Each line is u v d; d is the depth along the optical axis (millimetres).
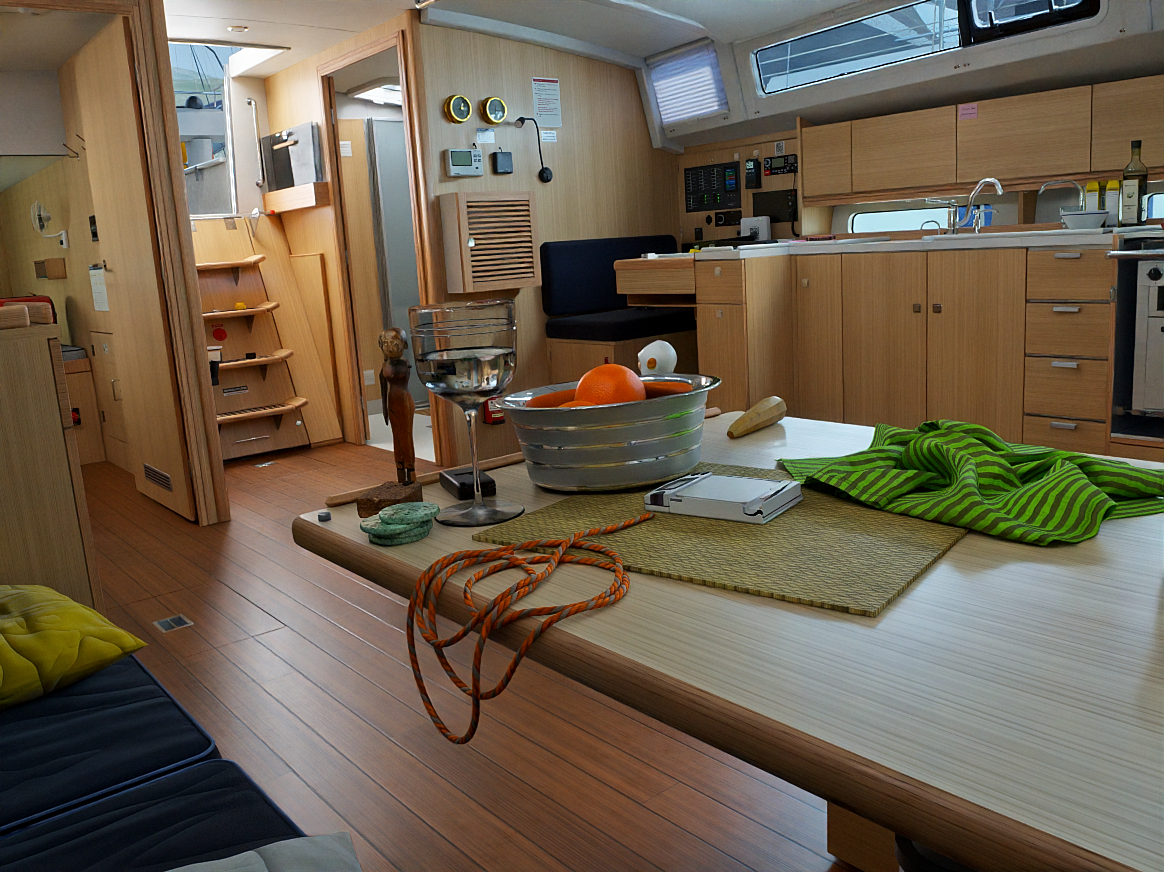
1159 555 626
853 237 4045
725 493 778
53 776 1011
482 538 754
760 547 686
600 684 538
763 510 738
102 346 4708
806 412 3904
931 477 783
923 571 624
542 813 1648
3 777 1009
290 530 3504
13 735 1097
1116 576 595
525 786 1735
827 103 4043
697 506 769
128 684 1232
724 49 4312
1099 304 2943
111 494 4258
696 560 668
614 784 1724
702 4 3910
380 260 5856
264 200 5258
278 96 5087
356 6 3872
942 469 800
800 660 511
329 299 5021
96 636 1227
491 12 4037
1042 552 648
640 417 832
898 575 613
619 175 4796
